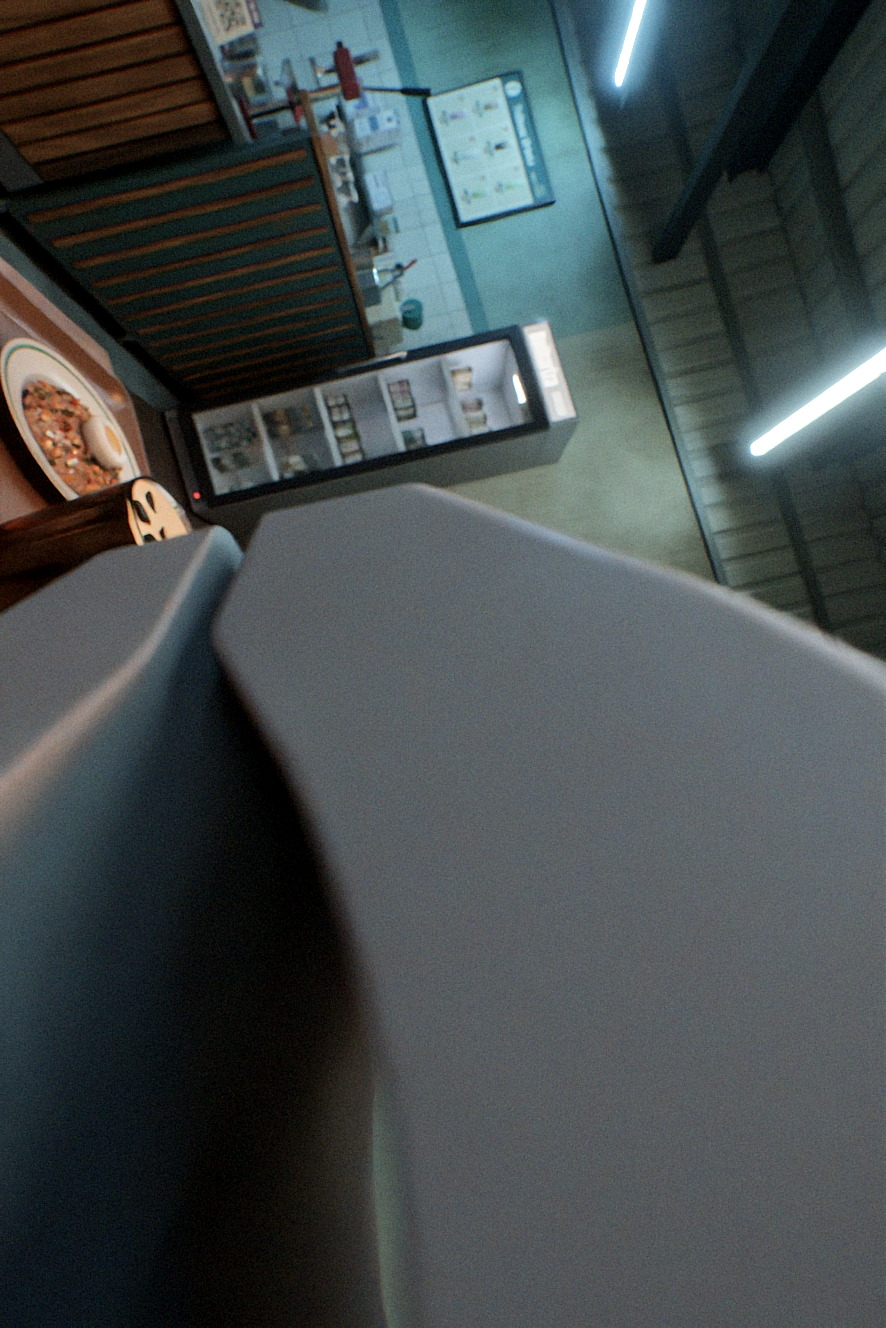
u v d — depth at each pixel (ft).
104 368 2.239
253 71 5.850
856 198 10.043
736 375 11.689
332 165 11.890
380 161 11.852
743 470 11.748
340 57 6.568
